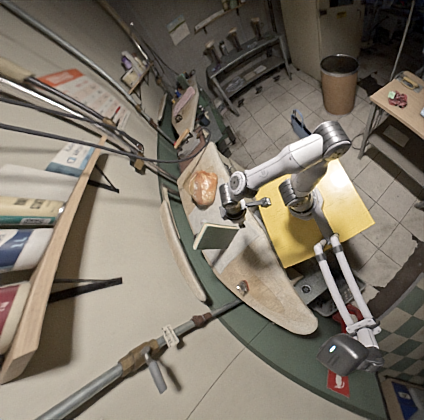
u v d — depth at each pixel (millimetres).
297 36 1754
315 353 349
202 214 525
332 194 643
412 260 1239
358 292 248
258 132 1820
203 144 718
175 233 326
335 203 627
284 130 1842
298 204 423
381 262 1236
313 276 700
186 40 825
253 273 447
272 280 445
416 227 1388
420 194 1545
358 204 628
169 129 861
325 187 655
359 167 1664
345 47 1939
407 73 1054
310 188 372
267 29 1760
